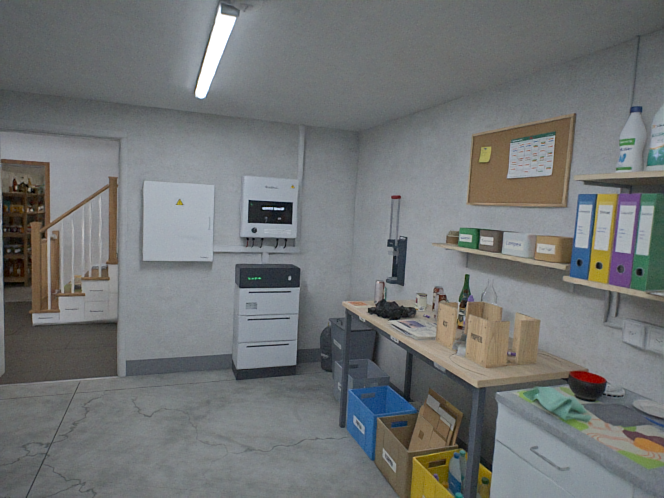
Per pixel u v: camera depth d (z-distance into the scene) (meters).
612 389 1.715
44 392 3.458
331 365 4.156
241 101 3.314
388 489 2.488
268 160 4.074
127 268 3.764
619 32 1.752
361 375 3.726
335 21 1.792
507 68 2.252
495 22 1.722
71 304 5.231
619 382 1.836
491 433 2.543
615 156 1.868
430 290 3.149
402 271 3.482
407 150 3.481
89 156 5.960
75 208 5.139
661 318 1.685
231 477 2.520
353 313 2.977
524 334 1.960
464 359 2.004
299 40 2.020
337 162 4.305
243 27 1.904
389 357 3.702
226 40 1.947
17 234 7.074
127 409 3.255
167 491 2.371
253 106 3.465
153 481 2.448
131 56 2.383
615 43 1.863
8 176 7.552
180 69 2.575
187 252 3.812
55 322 5.212
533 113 2.290
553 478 1.456
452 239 2.677
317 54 2.194
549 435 1.474
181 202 3.751
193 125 3.821
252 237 3.919
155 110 3.706
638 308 1.767
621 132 1.668
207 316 4.038
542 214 2.225
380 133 3.925
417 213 3.328
